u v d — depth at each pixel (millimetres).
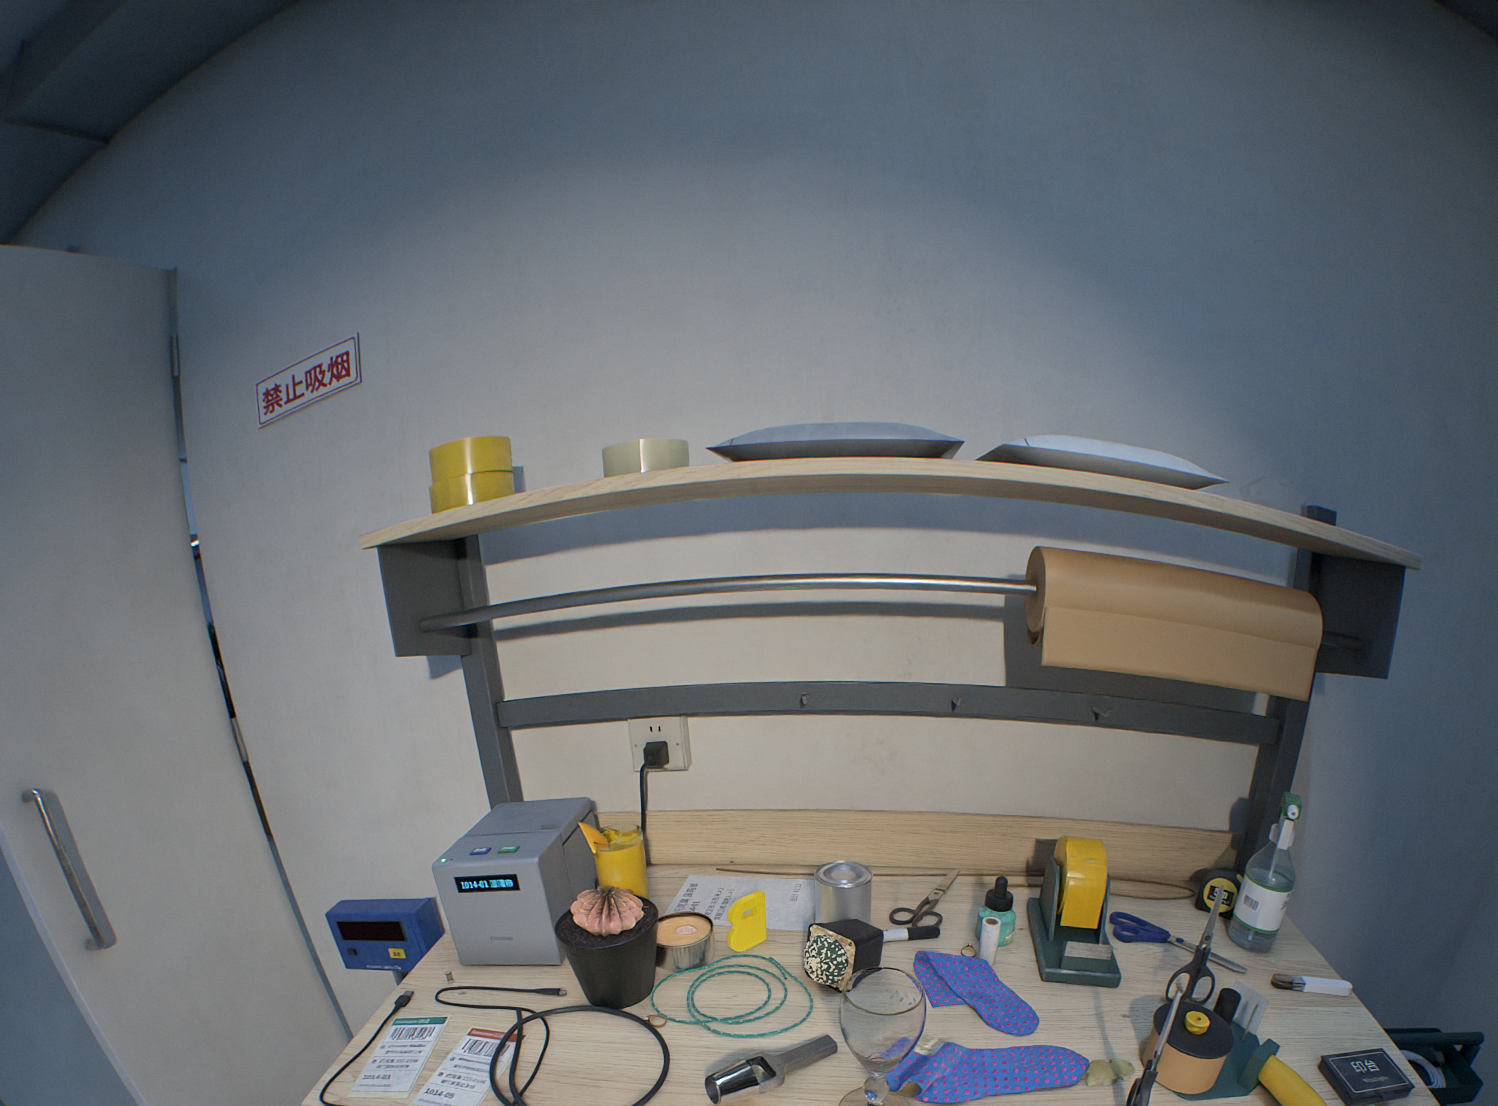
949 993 756
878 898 954
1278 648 596
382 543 617
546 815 876
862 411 706
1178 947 818
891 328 633
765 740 985
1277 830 725
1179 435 648
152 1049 873
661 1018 744
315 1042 1334
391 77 350
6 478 404
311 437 735
